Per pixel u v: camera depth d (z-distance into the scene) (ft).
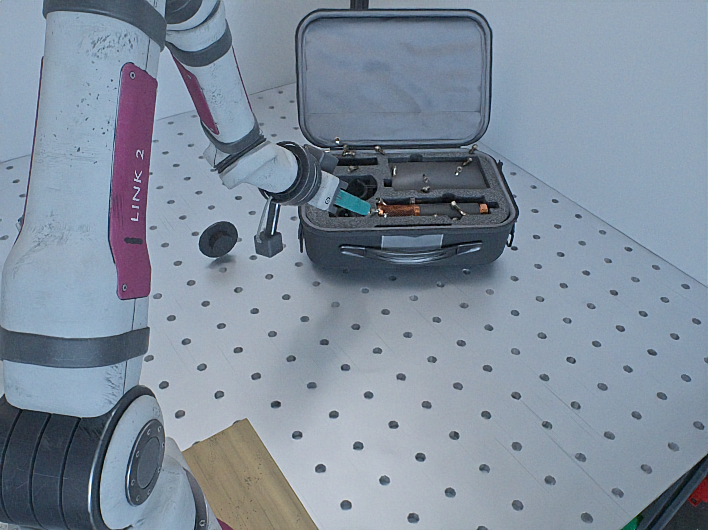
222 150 1.793
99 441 1.014
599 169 3.224
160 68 3.849
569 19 3.038
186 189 3.463
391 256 2.817
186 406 2.387
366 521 2.063
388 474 2.193
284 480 2.124
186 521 1.295
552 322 2.762
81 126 0.988
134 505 1.090
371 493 2.138
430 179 3.143
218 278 2.928
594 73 3.034
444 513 2.090
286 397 2.429
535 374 2.541
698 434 2.344
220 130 1.709
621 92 2.949
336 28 3.192
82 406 1.021
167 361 2.550
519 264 3.050
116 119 1.013
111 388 1.046
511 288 2.921
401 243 2.821
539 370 2.557
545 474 2.206
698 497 4.778
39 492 1.006
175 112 4.081
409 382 2.497
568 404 2.433
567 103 3.237
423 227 2.777
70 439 1.018
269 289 2.880
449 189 3.026
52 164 0.991
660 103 2.804
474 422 2.362
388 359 2.583
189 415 2.357
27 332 0.975
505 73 3.521
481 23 3.198
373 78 3.233
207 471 2.142
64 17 0.986
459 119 3.286
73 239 0.985
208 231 2.899
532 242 3.180
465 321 2.755
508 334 2.703
